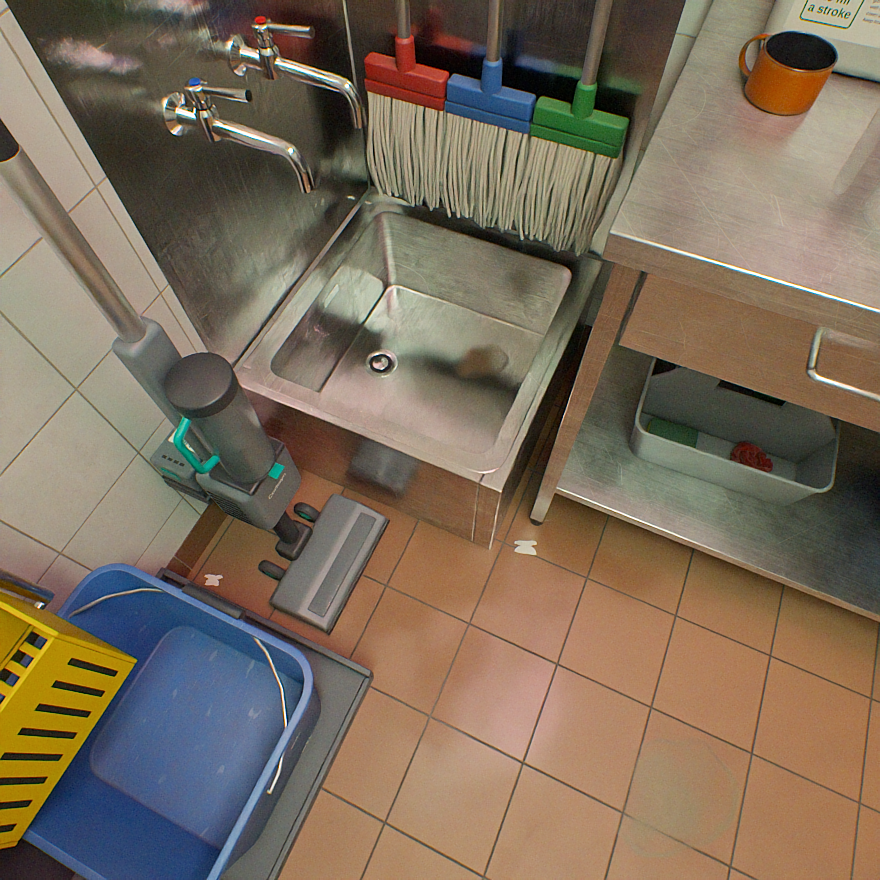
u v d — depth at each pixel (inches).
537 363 47.81
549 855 43.27
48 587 38.11
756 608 51.40
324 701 42.27
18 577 29.92
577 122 41.17
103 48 28.36
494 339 60.86
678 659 49.51
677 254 24.11
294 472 41.88
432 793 45.17
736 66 29.87
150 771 40.11
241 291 45.21
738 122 27.79
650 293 26.93
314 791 39.40
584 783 45.38
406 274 62.45
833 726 47.04
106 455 38.57
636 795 44.97
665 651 49.81
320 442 49.81
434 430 55.92
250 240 43.95
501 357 59.79
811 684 48.50
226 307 44.24
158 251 36.15
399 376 58.84
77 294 32.14
